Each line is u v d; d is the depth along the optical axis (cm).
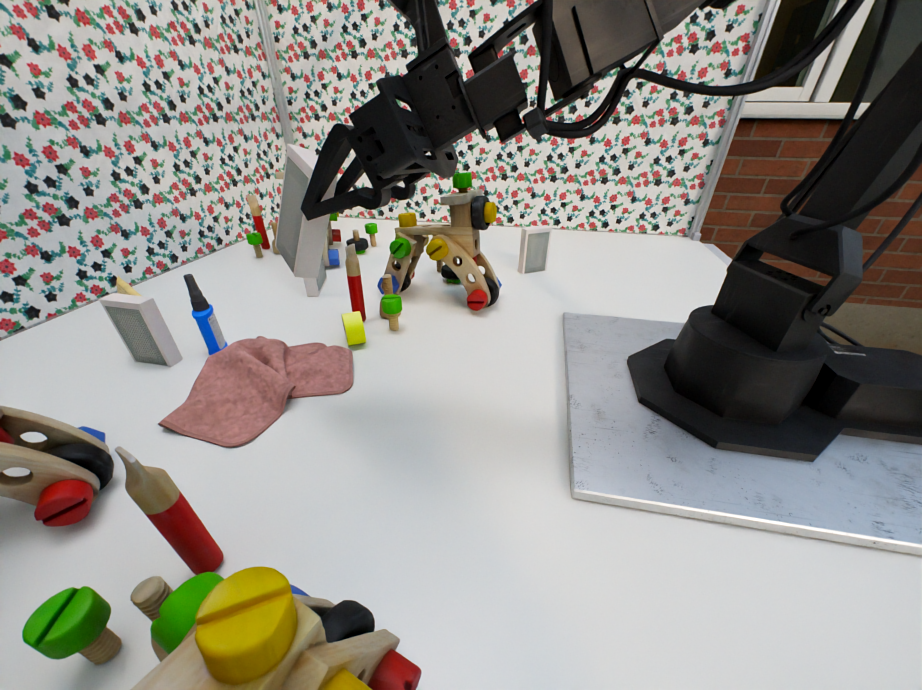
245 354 45.6
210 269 80.3
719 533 30.5
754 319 37.6
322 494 33.3
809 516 30.4
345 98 102.0
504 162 103.0
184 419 39.7
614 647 23.9
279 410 41.9
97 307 64.5
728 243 169.3
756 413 37.9
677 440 37.4
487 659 23.4
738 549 29.4
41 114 56.7
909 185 146.0
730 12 79.5
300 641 14.0
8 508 32.0
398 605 25.9
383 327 59.2
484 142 101.4
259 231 88.7
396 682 19.4
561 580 27.3
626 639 24.3
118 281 58.5
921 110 28.0
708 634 24.6
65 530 30.3
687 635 24.5
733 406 38.0
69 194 61.2
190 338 56.0
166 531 23.7
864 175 30.7
